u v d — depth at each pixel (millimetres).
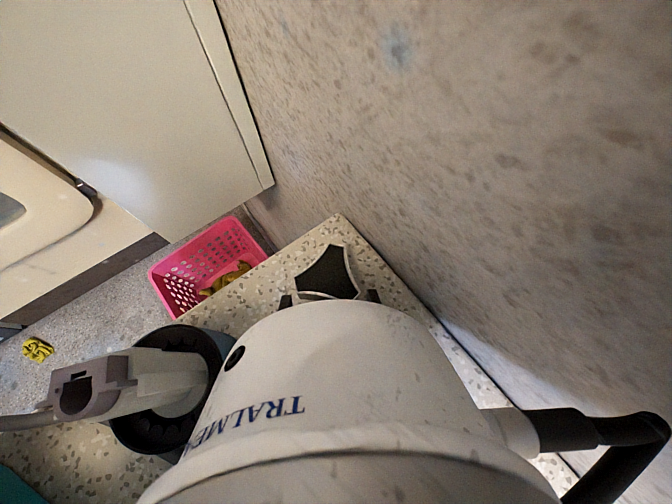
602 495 63
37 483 118
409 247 126
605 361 72
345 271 133
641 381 66
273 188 337
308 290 130
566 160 52
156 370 84
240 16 134
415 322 81
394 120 86
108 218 867
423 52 64
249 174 261
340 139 122
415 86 71
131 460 120
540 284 75
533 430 61
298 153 181
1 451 123
